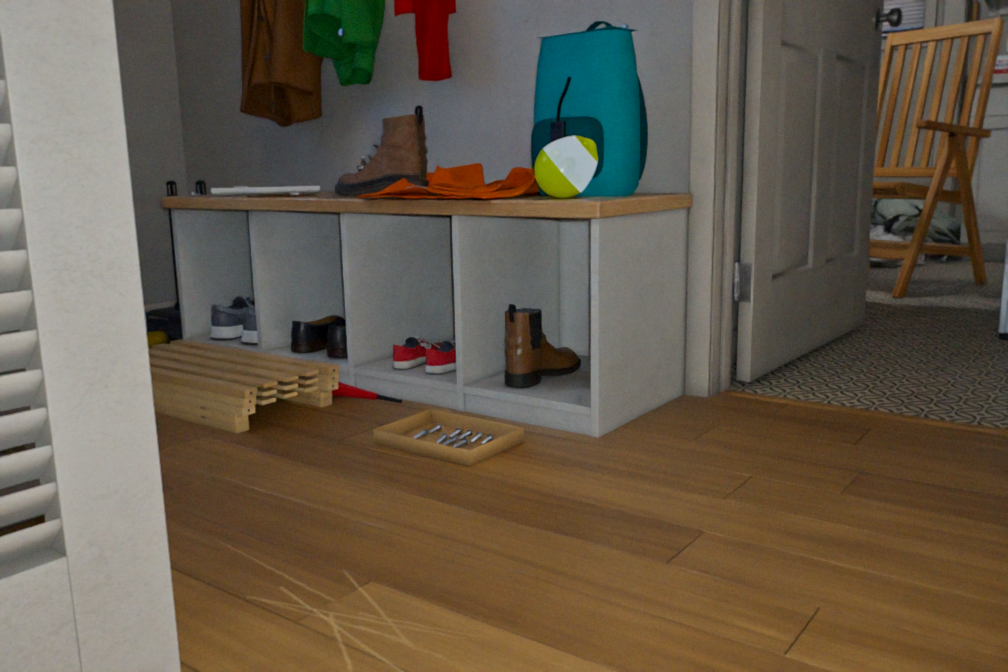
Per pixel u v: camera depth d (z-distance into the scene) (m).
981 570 1.127
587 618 1.028
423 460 1.591
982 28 3.522
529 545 1.228
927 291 3.458
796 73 2.080
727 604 1.054
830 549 1.196
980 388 2.006
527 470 1.528
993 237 4.255
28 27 0.661
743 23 2.166
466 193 1.828
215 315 2.432
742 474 1.488
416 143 2.028
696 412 1.860
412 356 2.054
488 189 1.887
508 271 1.980
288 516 1.347
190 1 2.846
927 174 3.656
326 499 1.413
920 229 3.319
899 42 3.822
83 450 0.729
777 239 2.101
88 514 0.739
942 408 1.853
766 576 1.122
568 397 1.772
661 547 1.213
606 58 1.749
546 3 2.062
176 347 2.183
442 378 1.952
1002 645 0.954
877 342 2.525
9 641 0.698
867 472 1.485
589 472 1.512
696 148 1.887
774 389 2.033
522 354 1.838
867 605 1.045
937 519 1.288
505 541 1.242
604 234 1.640
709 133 1.869
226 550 1.231
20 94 0.662
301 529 1.298
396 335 2.196
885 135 3.843
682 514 1.325
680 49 1.885
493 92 2.195
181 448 1.688
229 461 1.607
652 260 1.811
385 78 2.401
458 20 2.222
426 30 2.240
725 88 1.872
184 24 2.884
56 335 0.702
